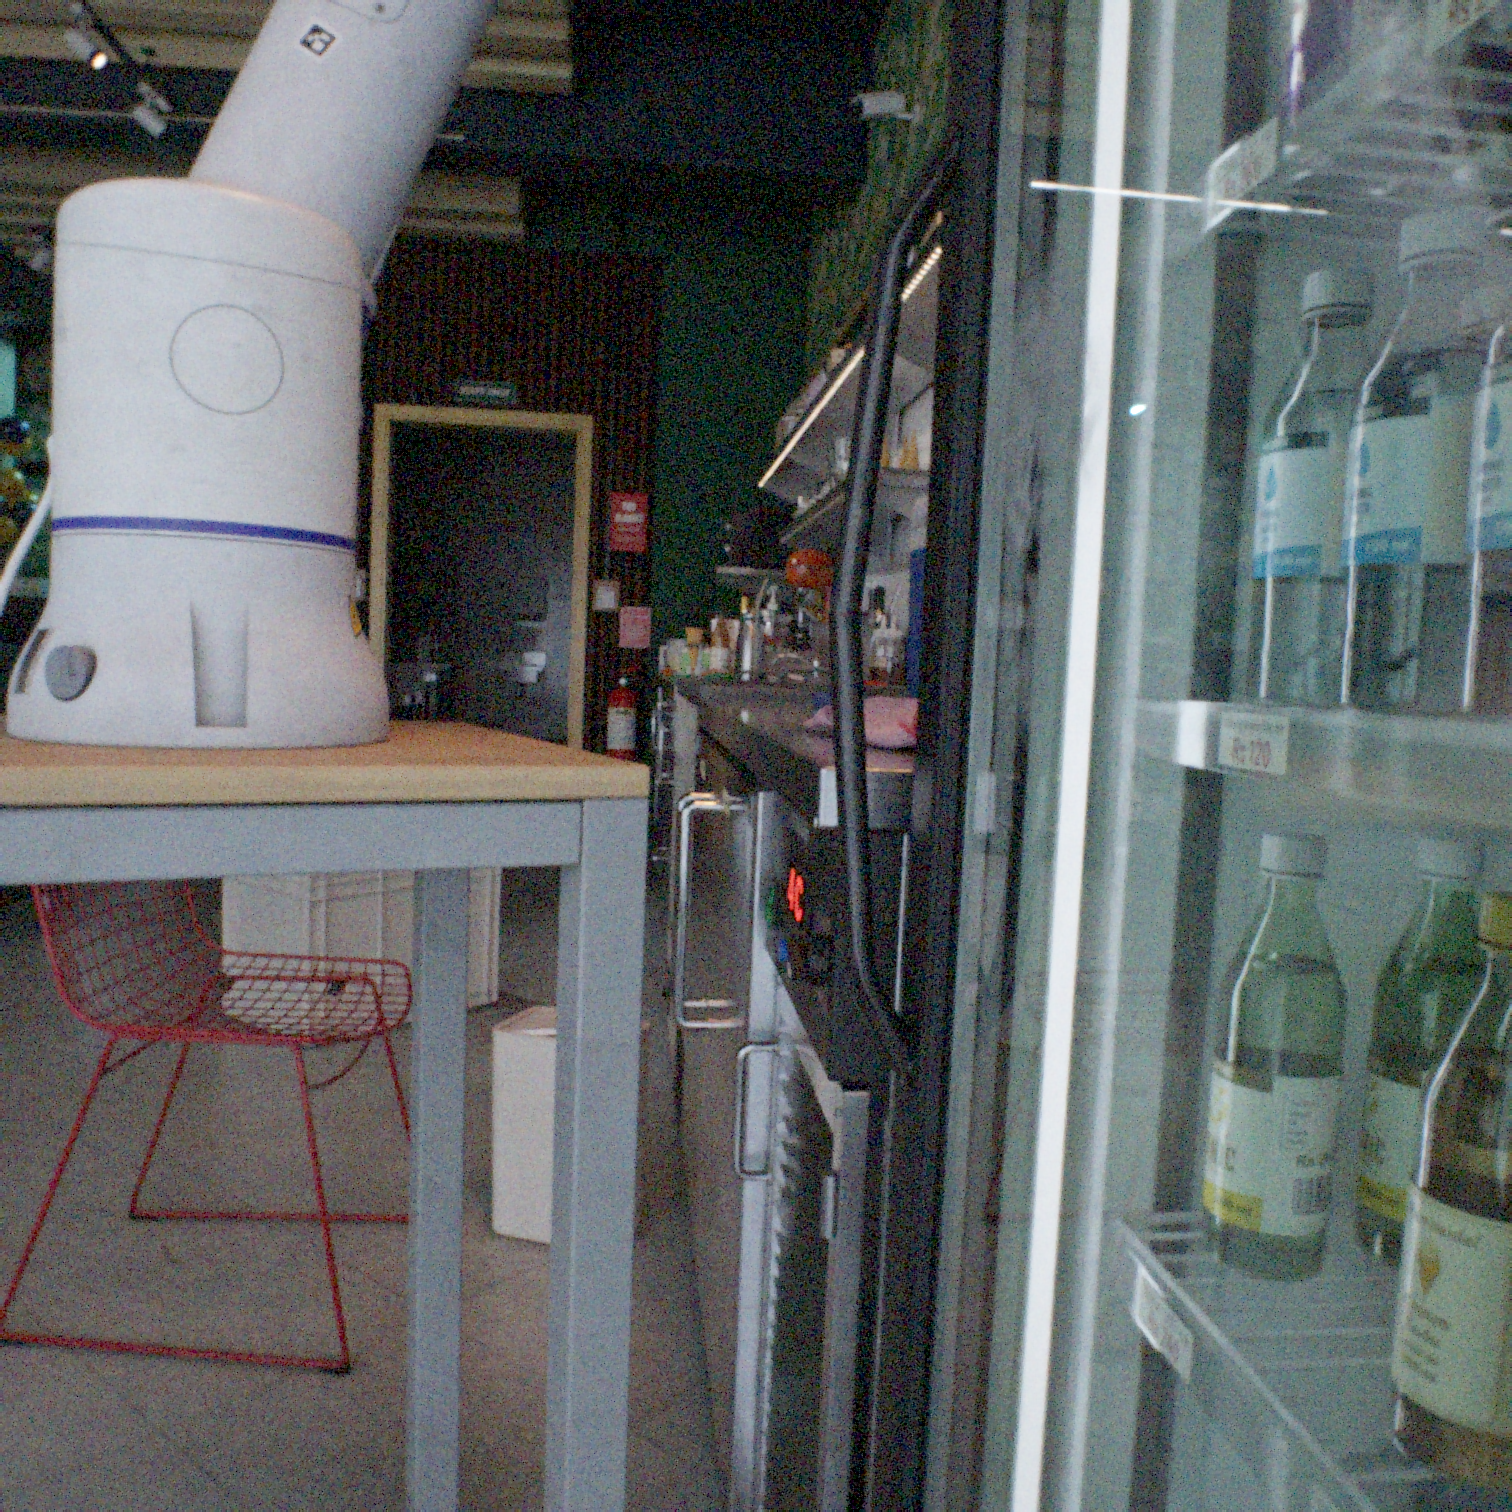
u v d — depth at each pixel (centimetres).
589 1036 62.6
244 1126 248.0
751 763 117.3
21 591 829.2
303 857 55.7
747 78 460.4
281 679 63.5
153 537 62.0
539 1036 201.1
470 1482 143.6
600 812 61.9
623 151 458.0
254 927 312.0
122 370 61.4
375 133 82.8
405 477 1068.2
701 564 631.5
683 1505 141.3
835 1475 80.7
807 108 463.5
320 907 298.8
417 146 86.5
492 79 434.6
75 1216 205.1
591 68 454.5
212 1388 159.2
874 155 454.9
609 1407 64.9
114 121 439.1
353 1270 192.3
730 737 142.6
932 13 367.6
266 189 79.7
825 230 571.8
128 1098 259.8
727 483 629.7
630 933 63.2
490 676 1088.7
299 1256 195.8
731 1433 117.0
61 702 61.0
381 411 609.2
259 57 81.6
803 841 92.9
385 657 622.3
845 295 509.8
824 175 466.5
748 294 623.4
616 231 611.4
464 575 1079.7
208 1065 282.9
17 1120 244.6
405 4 82.5
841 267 522.4
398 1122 254.3
